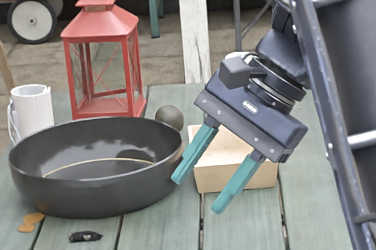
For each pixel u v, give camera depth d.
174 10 6.343
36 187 1.833
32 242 1.786
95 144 2.110
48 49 5.769
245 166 1.093
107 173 2.034
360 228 0.531
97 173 2.037
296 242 1.707
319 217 1.790
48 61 5.540
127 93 2.280
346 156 0.534
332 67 0.575
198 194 1.918
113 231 1.796
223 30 5.889
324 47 0.542
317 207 1.828
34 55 5.672
